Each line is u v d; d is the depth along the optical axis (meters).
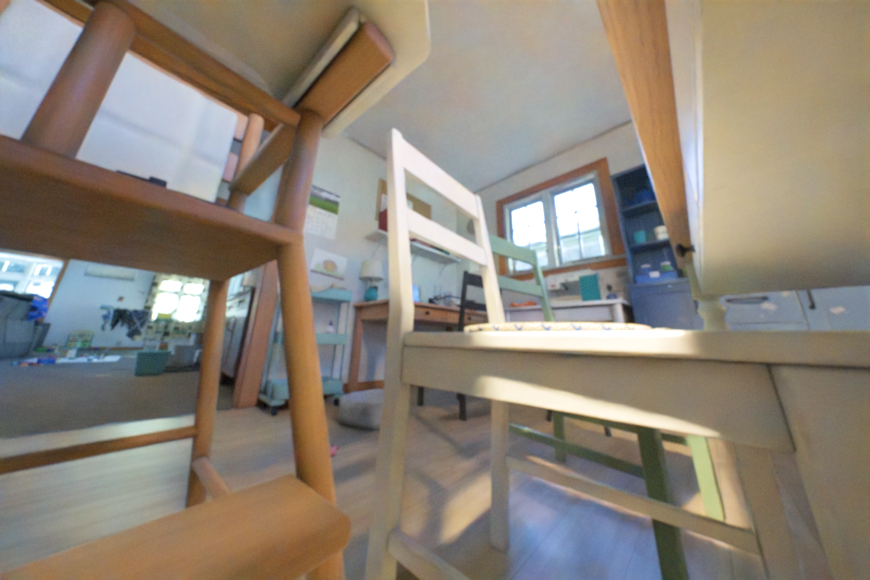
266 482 0.220
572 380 0.251
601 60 1.840
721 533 0.384
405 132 2.524
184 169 0.474
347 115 0.395
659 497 0.519
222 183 3.454
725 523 0.388
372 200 2.667
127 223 0.246
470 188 3.410
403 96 2.153
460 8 1.576
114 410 1.510
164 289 7.546
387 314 1.956
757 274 0.572
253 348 1.721
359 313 2.233
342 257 2.313
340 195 2.414
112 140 0.407
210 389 0.497
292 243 0.297
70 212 0.226
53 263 6.503
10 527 0.593
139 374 2.732
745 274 0.574
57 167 0.180
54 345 6.050
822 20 0.132
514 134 2.511
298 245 0.302
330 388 1.701
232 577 0.133
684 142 0.296
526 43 1.749
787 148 0.215
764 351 0.164
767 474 0.371
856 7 0.126
